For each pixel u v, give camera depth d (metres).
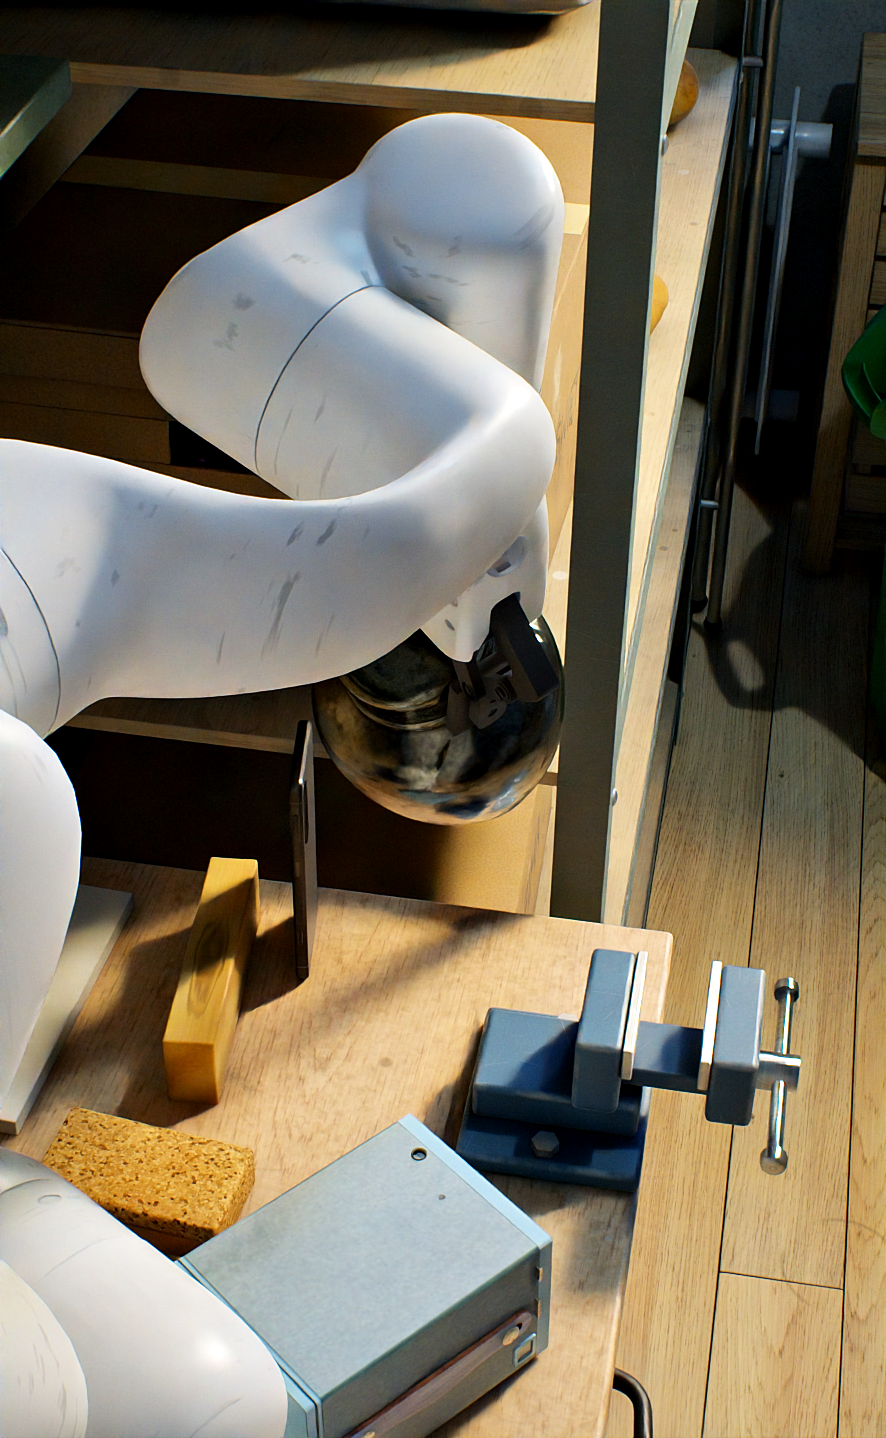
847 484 3.293
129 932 1.362
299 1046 1.286
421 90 1.111
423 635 0.958
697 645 3.136
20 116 1.027
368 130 1.565
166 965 1.339
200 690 0.639
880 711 2.924
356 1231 1.063
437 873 1.570
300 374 0.677
